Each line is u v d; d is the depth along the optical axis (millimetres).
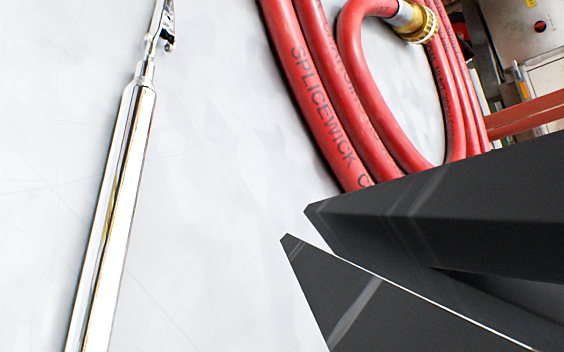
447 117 392
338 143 218
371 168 253
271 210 184
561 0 2497
